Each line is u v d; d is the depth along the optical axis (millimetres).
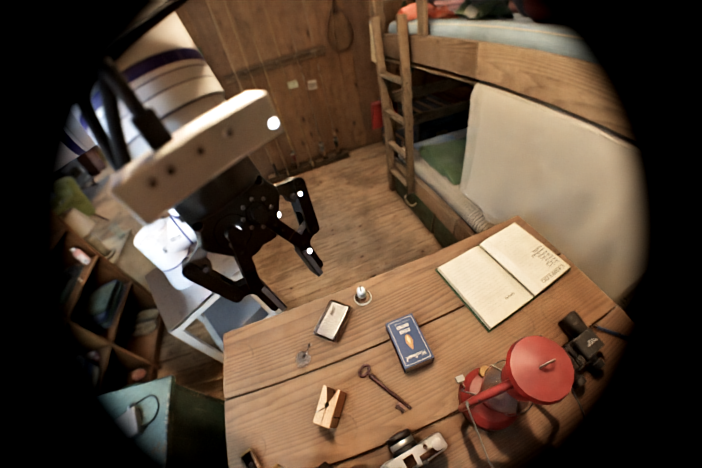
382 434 453
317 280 1807
